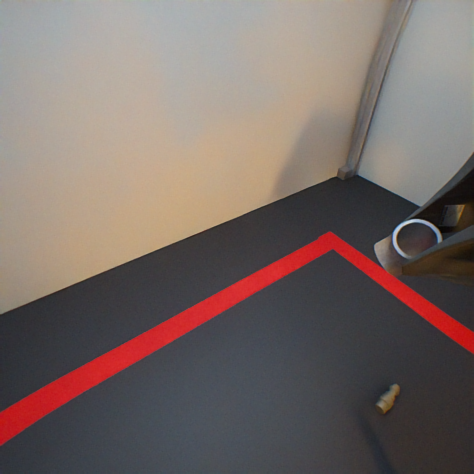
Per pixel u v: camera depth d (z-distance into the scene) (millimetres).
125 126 440
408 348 447
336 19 552
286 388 402
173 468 337
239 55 481
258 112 566
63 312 493
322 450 350
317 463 341
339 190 788
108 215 503
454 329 473
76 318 484
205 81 472
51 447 356
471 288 537
